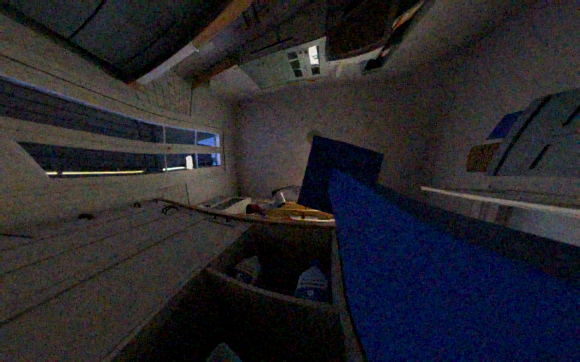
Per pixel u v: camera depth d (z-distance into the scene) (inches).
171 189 60.30
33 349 10.25
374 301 2.38
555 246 2.46
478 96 58.85
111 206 39.03
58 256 19.14
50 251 20.37
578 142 38.28
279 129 107.71
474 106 59.06
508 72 55.46
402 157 78.36
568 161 38.70
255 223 28.53
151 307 9.70
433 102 67.81
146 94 46.96
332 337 8.99
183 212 34.78
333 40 40.64
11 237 27.80
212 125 93.03
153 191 49.61
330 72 72.45
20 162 33.15
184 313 10.98
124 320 9.54
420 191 76.40
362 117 85.10
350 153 19.71
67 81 37.18
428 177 72.87
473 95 59.89
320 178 21.89
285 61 50.43
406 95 71.01
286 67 55.52
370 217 4.20
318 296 12.37
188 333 11.56
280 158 111.17
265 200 97.18
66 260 17.89
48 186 34.37
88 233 24.32
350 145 19.52
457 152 61.37
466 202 59.54
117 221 28.10
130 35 30.79
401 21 39.80
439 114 67.35
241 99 110.83
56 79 36.59
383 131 81.06
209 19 25.44
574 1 52.10
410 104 71.03
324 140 20.77
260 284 22.67
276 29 41.70
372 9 36.53
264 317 11.79
